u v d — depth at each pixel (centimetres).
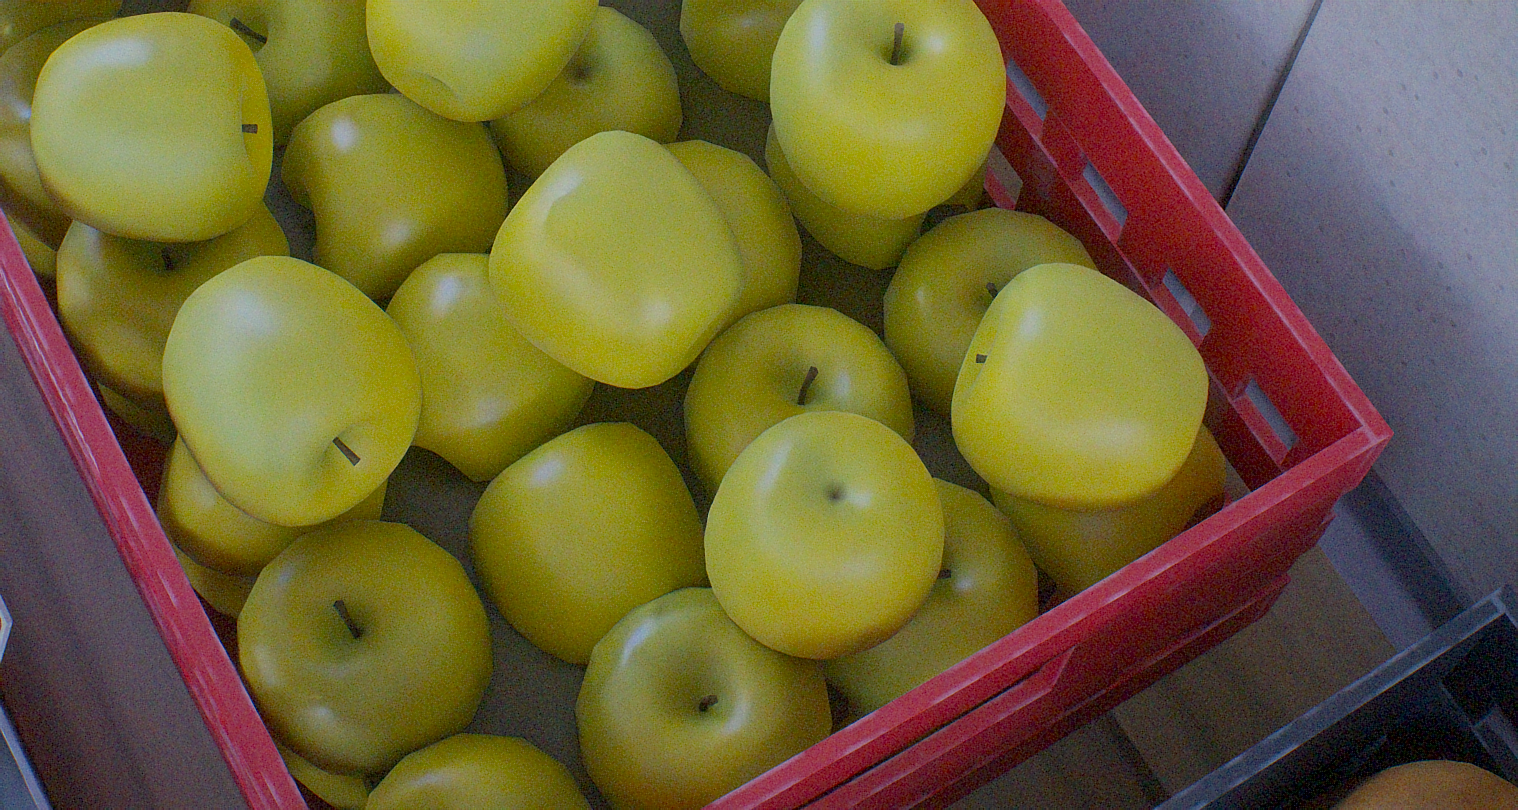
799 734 65.4
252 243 72.0
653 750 64.7
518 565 68.4
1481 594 77.8
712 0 78.6
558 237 66.0
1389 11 69.9
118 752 72.6
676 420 73.5
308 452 63.1
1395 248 74.5
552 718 68.3
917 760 66.9
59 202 68.7
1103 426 64.7
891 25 70.5
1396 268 74.8
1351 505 83.4
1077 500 66.2
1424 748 71.1
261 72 76.4
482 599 70.0
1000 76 70.3
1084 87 73.3
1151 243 73.7
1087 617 63.4
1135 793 74.5
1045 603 73.0
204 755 72.8
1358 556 84.3
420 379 66.1
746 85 79.4
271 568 67.6
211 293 64.8
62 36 76.2
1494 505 75.2
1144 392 65.0
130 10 79.8
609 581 67.8
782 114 70.7
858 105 68.5
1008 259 73.7
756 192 74.2
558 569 67.9
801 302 76.0
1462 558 78.0
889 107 68.4
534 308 66.7
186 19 68.9
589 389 73.4
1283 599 78.4
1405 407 77.5
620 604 67.9
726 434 70.2
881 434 64.1
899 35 69.9
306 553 67.3
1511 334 70.8
